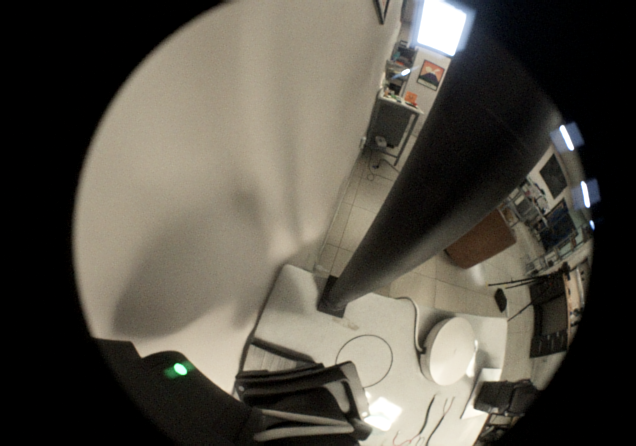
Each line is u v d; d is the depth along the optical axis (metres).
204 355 0.099
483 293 1.103
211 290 0.112
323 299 0.258
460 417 0.112
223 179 0.094
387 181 1.664
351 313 0.266
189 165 0.059
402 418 0.147
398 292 1.050
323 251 1.141
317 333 0.241
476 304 1.037
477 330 0.252
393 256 0.057
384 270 0.069
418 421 0.136
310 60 0.100
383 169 1.783
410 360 0.223
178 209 0.062
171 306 0.063
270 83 0.081
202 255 0.094
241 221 0.138
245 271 0.173
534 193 1.791
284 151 0.167
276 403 0.058
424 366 0.200
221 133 0.071
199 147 0.060
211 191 0.087
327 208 0.724
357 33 0.124
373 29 0.158
